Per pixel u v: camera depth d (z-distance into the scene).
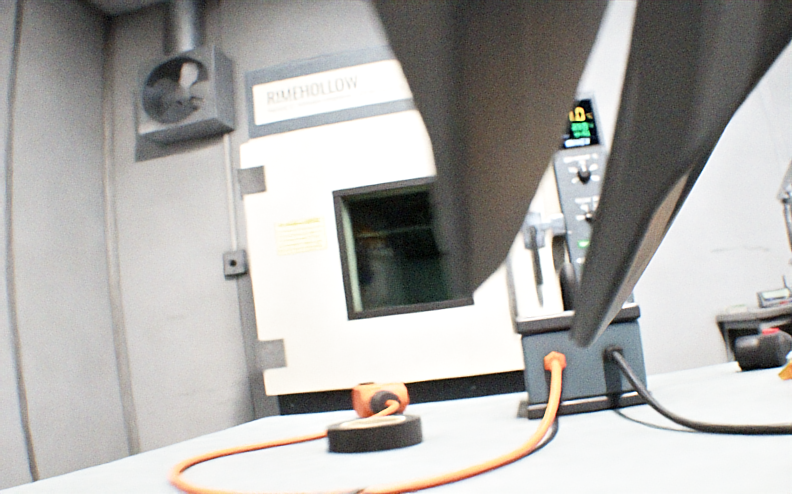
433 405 0.772
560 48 0.102
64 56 3.261
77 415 3.005
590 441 0.395
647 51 0.067
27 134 2.922
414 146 2.041
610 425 0.444
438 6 0.079
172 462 0.486
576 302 0.093
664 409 0.394
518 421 0.537
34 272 2.877
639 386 0.432
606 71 3.216
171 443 3.382
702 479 0.255
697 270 3.052
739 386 0.525
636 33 0.067
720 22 0.060
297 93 2.222
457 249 0.101
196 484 0.386
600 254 0.086
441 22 0.080
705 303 3.030
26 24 2.929
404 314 1.992
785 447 0.278
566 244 2.056
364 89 2.185
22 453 2.554
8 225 2.727
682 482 0.257
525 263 1.953
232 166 3.479
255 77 2.256
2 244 2.675
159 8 3.672
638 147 0.074
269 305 2.063
